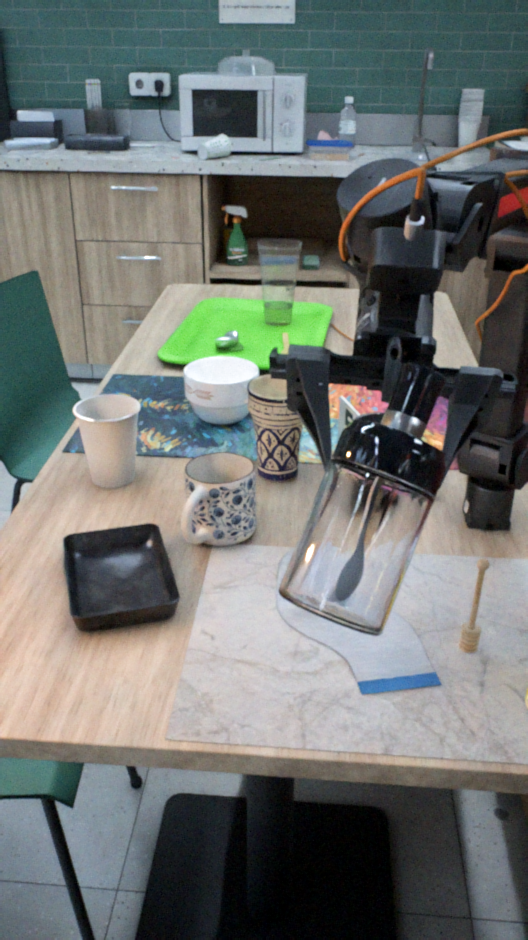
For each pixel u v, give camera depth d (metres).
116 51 3.280
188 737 0.716
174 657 0.810
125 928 1.316
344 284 3.274
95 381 3.378
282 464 1.117
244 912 1.326
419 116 3.124
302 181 3.444
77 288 3.144
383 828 1.469
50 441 1.882
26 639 0.832
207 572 0.937
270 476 1.128
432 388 0.495
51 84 3.358
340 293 1.972
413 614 0.872
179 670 0.793
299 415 0.581
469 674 0.791
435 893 1.376
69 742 0.712
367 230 0.549
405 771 0.696
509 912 1.347
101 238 3.044
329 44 3.208
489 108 3.272
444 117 3.293
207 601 0.889
